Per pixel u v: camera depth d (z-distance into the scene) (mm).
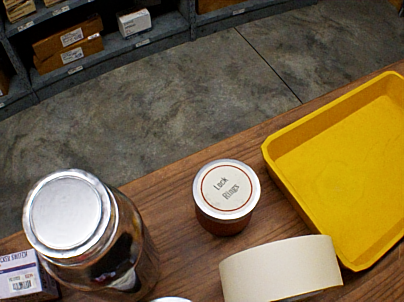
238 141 468
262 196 425
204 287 367
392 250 379
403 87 477
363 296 351
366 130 471
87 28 1551
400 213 401
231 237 398
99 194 233
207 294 362
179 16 1811
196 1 1750
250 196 356
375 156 448
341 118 480
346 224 398
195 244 394
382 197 415
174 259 385
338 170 438
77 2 1338
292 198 397
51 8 1316
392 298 345
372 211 405
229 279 293
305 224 404
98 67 1711
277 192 428
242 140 469
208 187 362
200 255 387
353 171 436
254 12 1928
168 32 1748
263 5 1900
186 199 425
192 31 1816
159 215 414
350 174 434
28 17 1295
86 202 230
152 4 1826
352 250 379
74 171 242
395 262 370
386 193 417
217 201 354
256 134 474
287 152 453
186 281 371
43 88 1621
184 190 431
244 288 275
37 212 225
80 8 1574
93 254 222
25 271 316
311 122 439
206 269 378
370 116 485
